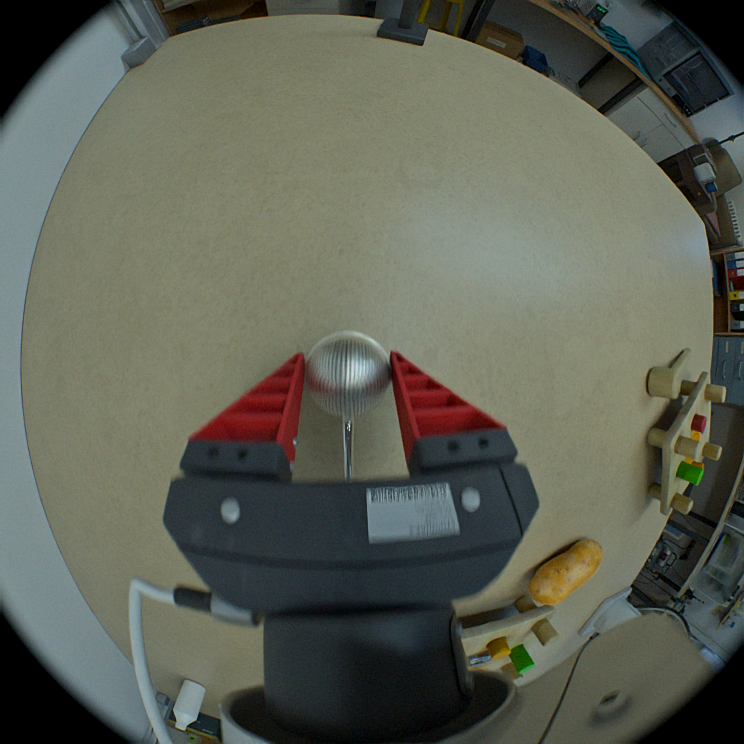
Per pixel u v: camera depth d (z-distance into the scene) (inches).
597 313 8.87
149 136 5.88
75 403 6.42
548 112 7.95
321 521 2.40
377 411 8.01
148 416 7.04
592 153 8.40
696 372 10.79
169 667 7.70
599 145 8.45
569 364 8.81
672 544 47.69
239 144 6.65
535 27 25.55
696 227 10.26
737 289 37.72
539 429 8.84
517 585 9.66
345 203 7.38
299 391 4.99
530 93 7.76
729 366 34.59
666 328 9.77
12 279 4.10
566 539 9.78
